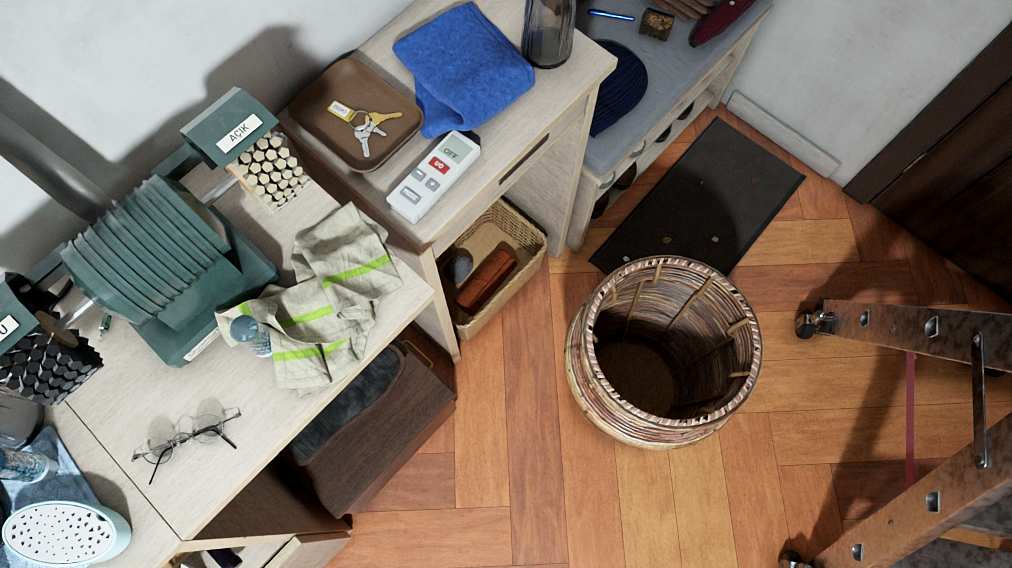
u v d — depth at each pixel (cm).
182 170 73.8
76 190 74.1
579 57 101.4
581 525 154.7
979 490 96.9
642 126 139.3
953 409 163.2
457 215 93.3
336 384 78.0
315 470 134.2
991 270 168.4
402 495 157.3
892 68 147.2
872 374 166.5
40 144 66.4
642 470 158.9
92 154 77.8
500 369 167.8
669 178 186.0
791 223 181.4
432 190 90.7
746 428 162.1
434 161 92.3
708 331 146.1
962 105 140.0
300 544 111.0
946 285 174.7
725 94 191.8
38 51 64.7
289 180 72.2
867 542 124.1
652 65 144.4
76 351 67.5
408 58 99.3
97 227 66.1
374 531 154.6
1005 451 93.3
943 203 164.2
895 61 145.5
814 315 159.9
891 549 116.0
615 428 127.0
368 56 101.9
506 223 182.1
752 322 121.4
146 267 65.6
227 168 72.9
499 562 152.0
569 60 101.3
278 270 80.5
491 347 169.8
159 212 65.9
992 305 172.6
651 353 167.1
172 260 66.9
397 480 158.6
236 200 86.6
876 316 138.3
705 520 154.8
